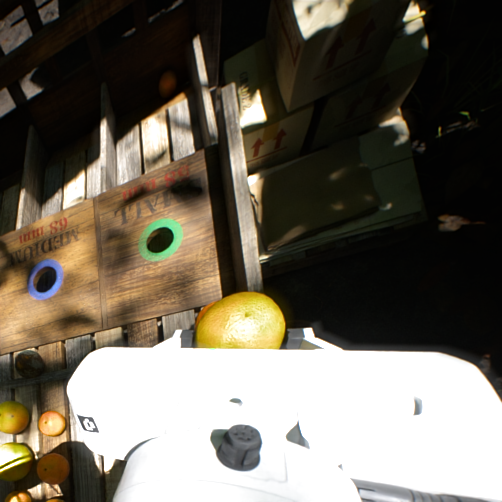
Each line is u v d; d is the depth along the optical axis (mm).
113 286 528
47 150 939
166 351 175
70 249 570
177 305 481
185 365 160
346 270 1054
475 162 898
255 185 1038
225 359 157
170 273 490
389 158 920
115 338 520
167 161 705
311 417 114
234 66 990
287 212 990
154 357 173
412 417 106
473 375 115
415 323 971
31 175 821
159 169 512
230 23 1287
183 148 697
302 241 994
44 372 572
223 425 128
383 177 922
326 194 951
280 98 925
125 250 525
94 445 171
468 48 974
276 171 1013
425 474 102
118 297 523
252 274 371
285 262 1039
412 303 978
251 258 372
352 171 929
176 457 85
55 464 487
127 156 769
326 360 140
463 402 106
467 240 938
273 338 178
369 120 942
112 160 754
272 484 70
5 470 501
